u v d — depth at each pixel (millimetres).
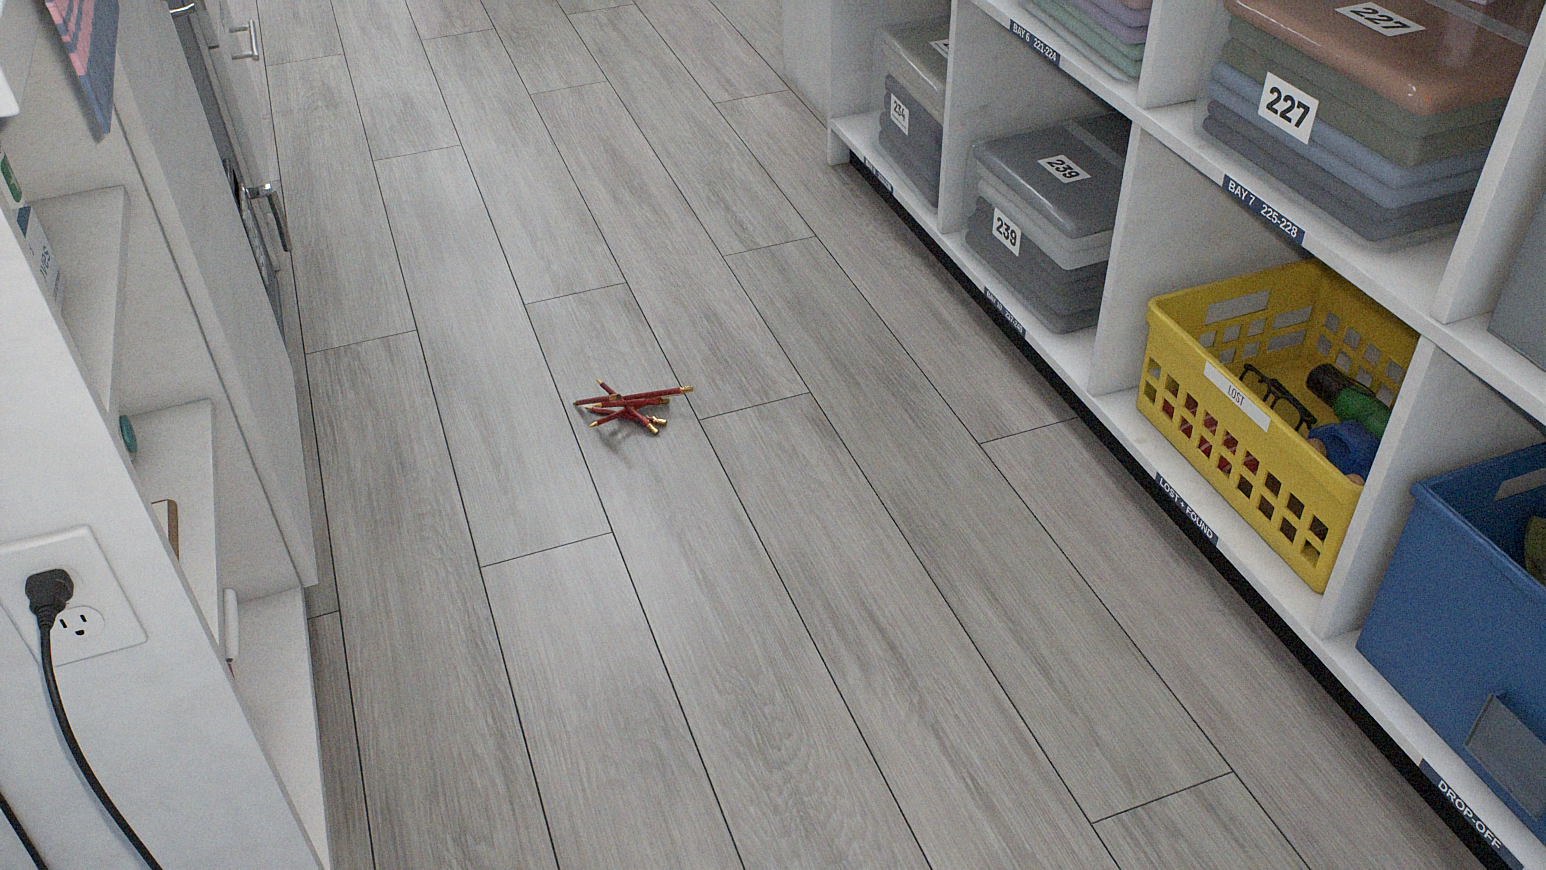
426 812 1341
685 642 1516
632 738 1409
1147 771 1359
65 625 849
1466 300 1084
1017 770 1364
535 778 1372
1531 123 976
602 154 2504
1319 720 1405
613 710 1440
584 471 1763
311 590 1597
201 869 1049
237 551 1380
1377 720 1300
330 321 2068
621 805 1342
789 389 1897
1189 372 1537
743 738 1405
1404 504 1253
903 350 1967
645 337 2011
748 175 2421
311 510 1714
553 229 2281
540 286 2135
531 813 1337
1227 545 1481
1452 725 1243
